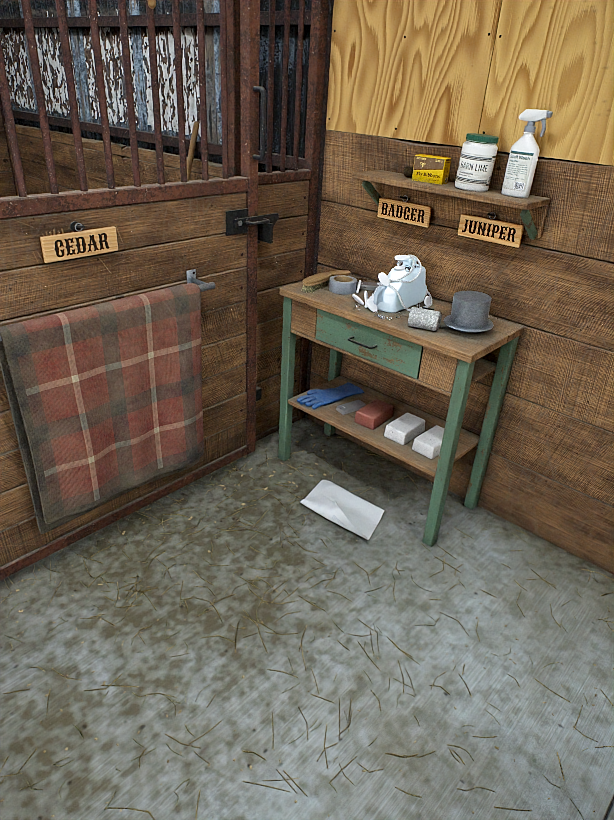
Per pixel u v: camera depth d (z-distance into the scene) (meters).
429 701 1.753
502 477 2.455
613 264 1.896
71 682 1.742
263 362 2.770
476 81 1.992
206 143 2.002
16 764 1.530
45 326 1.683
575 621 2.052
